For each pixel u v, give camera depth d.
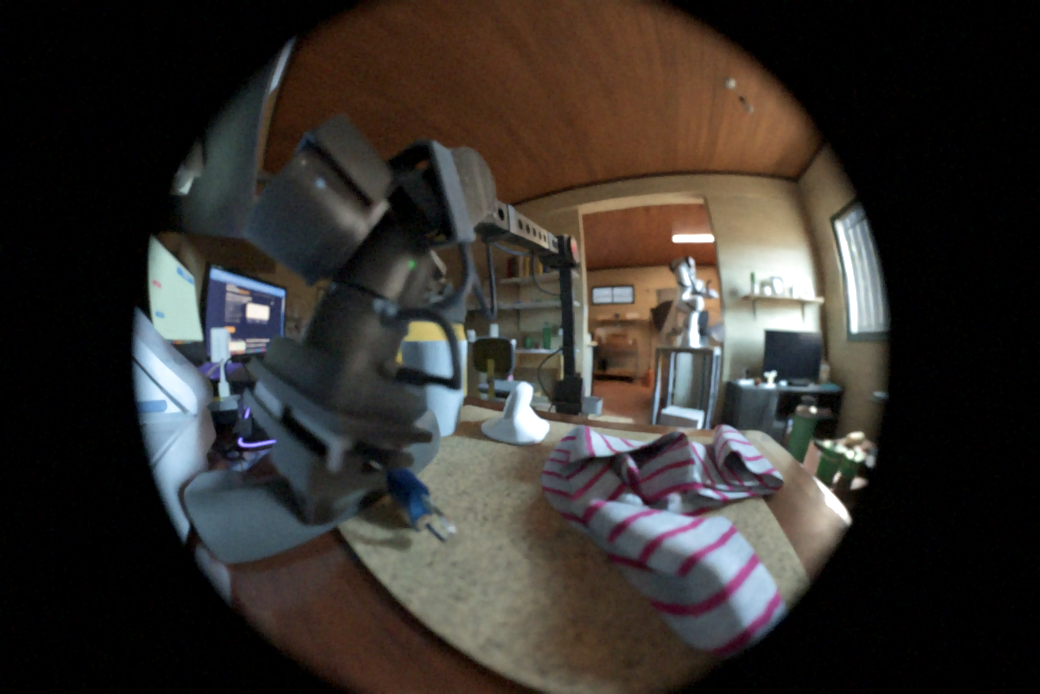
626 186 1.845
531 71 0.780
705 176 1.354
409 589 0.060
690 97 0.650
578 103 1.026
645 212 2.442
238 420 0.150
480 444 0.228
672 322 4.193
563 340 0.608
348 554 0.072
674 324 4.204
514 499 0.138
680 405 1.866
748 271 1.297
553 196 2.309
